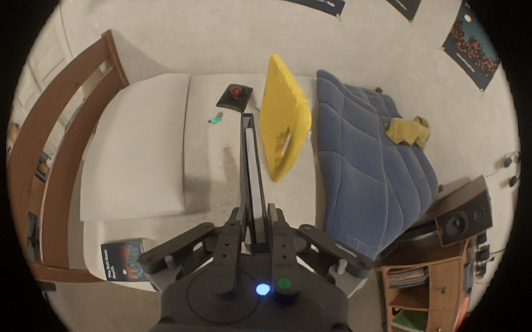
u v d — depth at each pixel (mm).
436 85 471
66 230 152
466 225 204
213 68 705
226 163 434
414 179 502
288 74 258
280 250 70
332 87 620
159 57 544
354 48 681
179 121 400
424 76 544
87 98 288
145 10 305
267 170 441
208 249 93
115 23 269
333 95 593
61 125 468
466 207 227
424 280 329
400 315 390
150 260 54
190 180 390
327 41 647
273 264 60
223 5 422
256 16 500
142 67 546
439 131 535
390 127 582
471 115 254
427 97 575
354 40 630
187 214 341
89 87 332
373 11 430
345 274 59
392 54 682
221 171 418
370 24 513
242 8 454
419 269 395
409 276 444
